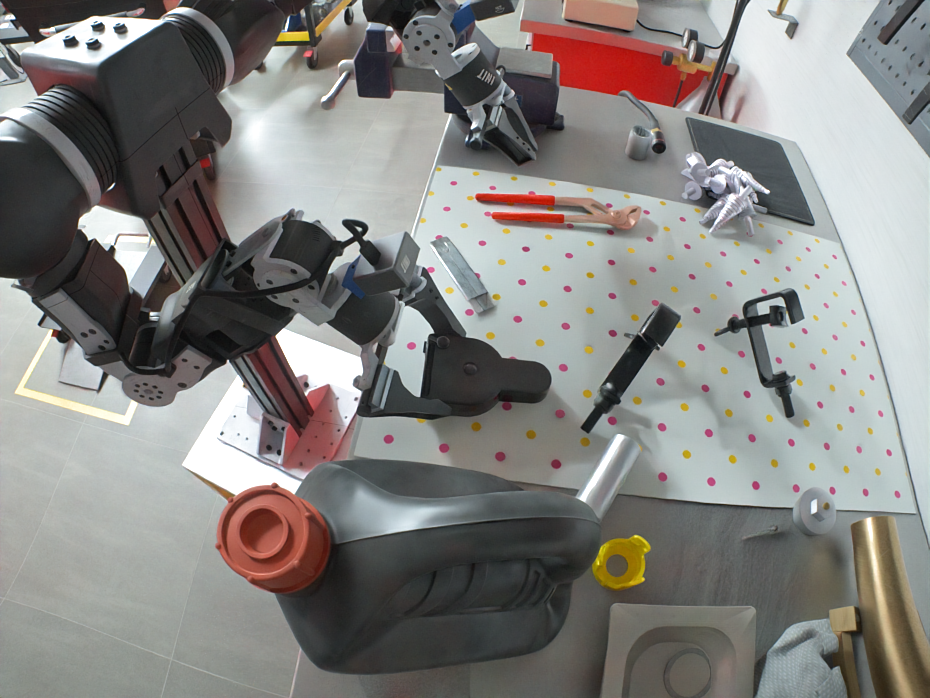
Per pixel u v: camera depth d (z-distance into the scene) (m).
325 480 0.270
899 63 0.547
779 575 0.441
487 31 2.917
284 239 0.393
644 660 0.400
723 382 0.557
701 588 0.438
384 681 0.393
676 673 0.392
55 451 1.384
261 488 0.211
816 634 0.369
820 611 0.416
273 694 1.081
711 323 0.602
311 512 0.220
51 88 0.351
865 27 0.613
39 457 1.368
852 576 0.434
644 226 0.687
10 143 0.280
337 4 2.733
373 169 2.106
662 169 0.767
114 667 1.068
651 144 0.780
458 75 0.509
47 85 0.328
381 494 0.243
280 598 0.255
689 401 0.543
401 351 0.567
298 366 1.047
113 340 0.413
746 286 0.638
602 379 0.555
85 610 1.138
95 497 1.318
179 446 1.429
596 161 0.766
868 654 0.364
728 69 1.170
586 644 0.414
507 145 0.592
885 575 0.376
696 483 0.493
